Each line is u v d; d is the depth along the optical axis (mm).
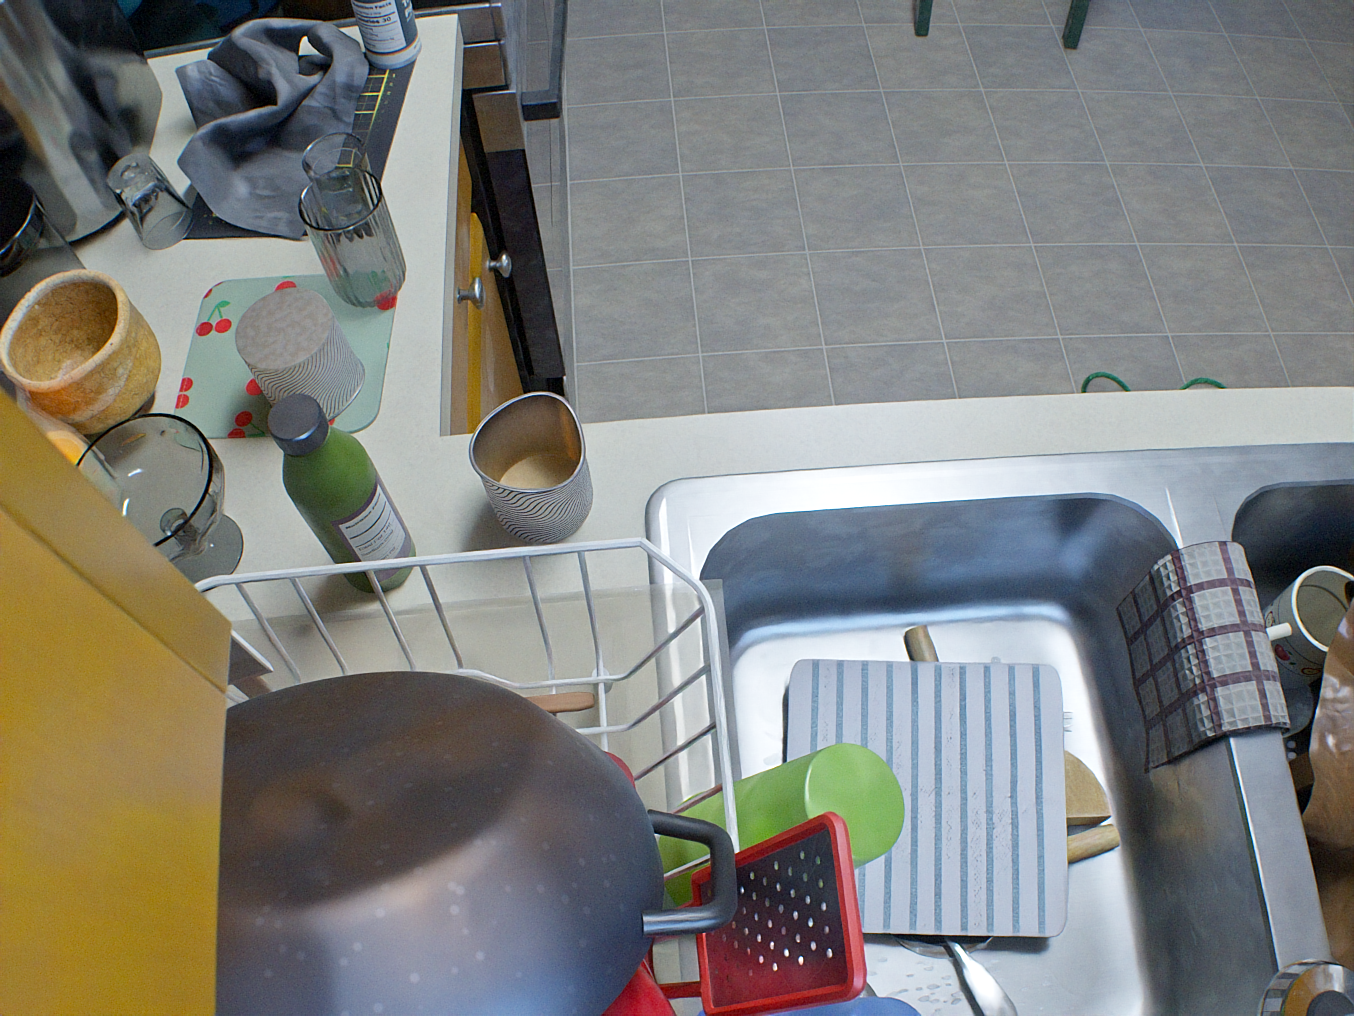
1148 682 816
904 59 2217
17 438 161
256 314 748
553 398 727
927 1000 821
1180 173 2108
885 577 883
